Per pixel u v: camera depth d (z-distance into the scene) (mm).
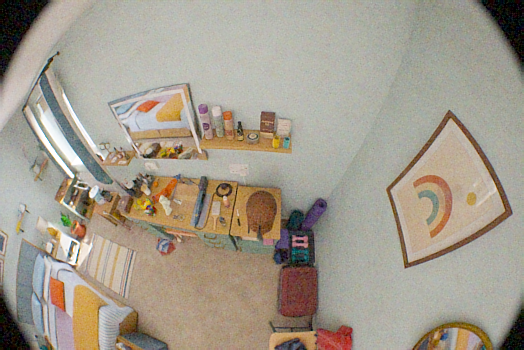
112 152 1113
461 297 152
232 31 484
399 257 529
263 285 1586
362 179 953
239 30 481
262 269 1687
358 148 998
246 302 1469
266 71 653
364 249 833
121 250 1604
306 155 1111
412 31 290
